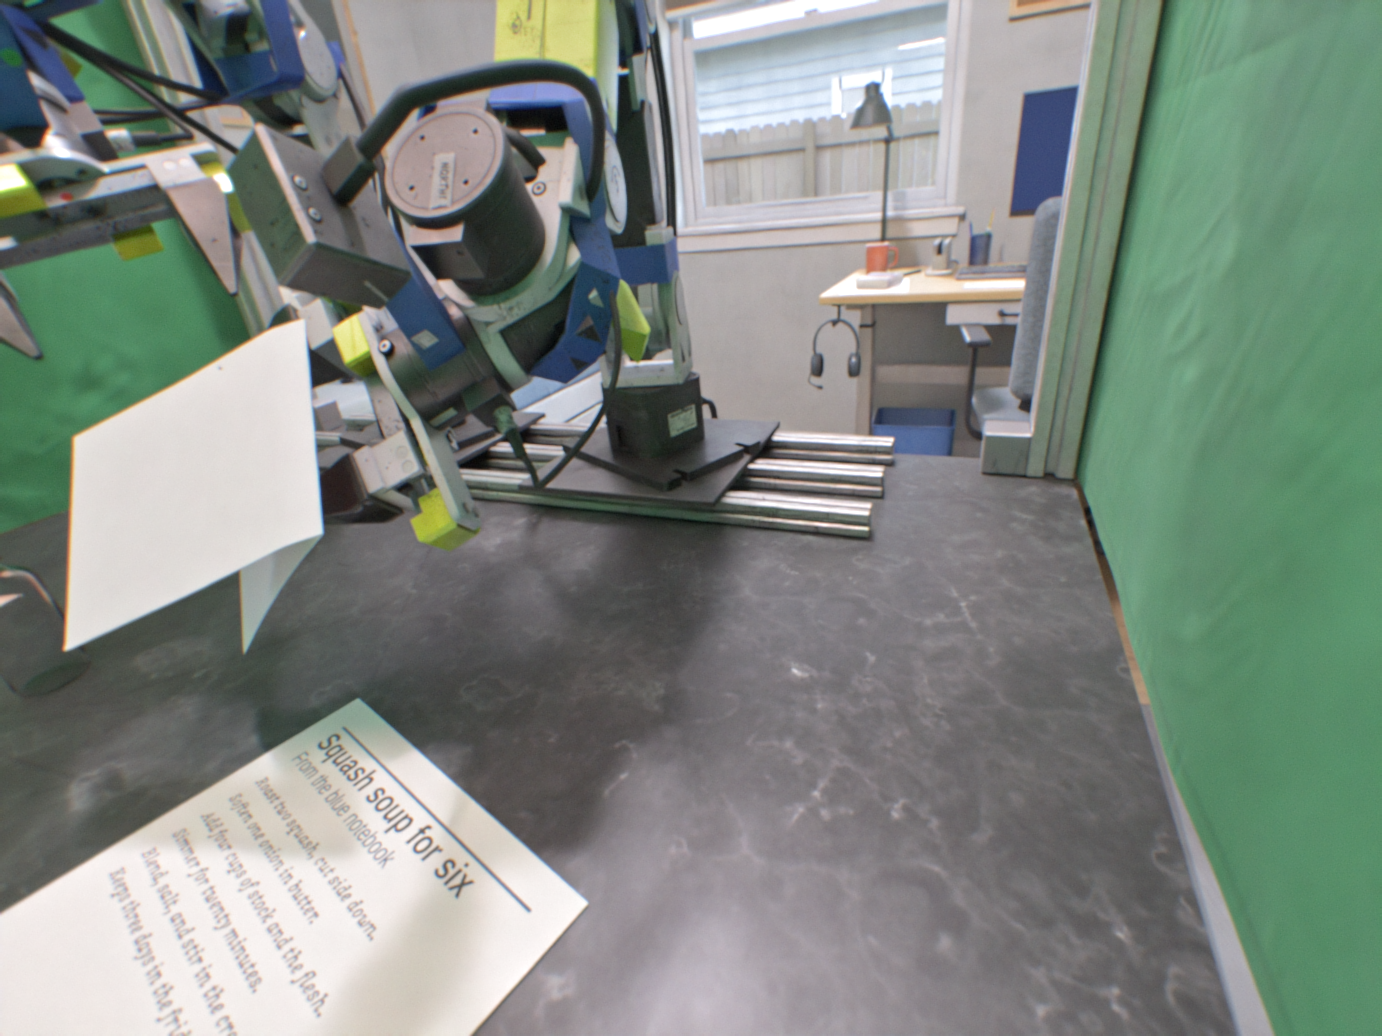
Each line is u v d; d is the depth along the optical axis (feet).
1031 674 1.126
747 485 1.958
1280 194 0.764
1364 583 0.561
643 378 1.859
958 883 0.804
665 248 1.665
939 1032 0.665
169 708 1.247
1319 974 0.578
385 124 0.666
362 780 1.033
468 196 0.835
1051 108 6.303
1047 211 4.199
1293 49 0.766
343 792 1.014
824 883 0.818
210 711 1.228
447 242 0.837
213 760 1.109
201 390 1.007
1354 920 0.539
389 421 1.084
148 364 2.498
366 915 0.827
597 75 1.181
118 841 0.972
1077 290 1.638
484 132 0.865
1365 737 0.543
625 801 0.958
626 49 1.472
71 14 2.189
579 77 0.801
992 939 0.741
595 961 0.757
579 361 1.128
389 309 0.849
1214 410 0.898
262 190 0.665
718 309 9.336
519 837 0.918
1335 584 0.599
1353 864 0.545
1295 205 0.724
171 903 0.866
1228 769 0.768
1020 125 6.456
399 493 1.089
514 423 1.133
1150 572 1.103
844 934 0.760
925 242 7.923
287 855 0.919
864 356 7.470
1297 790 0.633
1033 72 6.832
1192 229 1.089
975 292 5.867
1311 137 0.704
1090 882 0.790
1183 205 1.145
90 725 1.221
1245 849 0.720
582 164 1.033
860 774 0.966
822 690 1.135
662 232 1.644
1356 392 0.587
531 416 2.539
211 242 1.163
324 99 1.799
